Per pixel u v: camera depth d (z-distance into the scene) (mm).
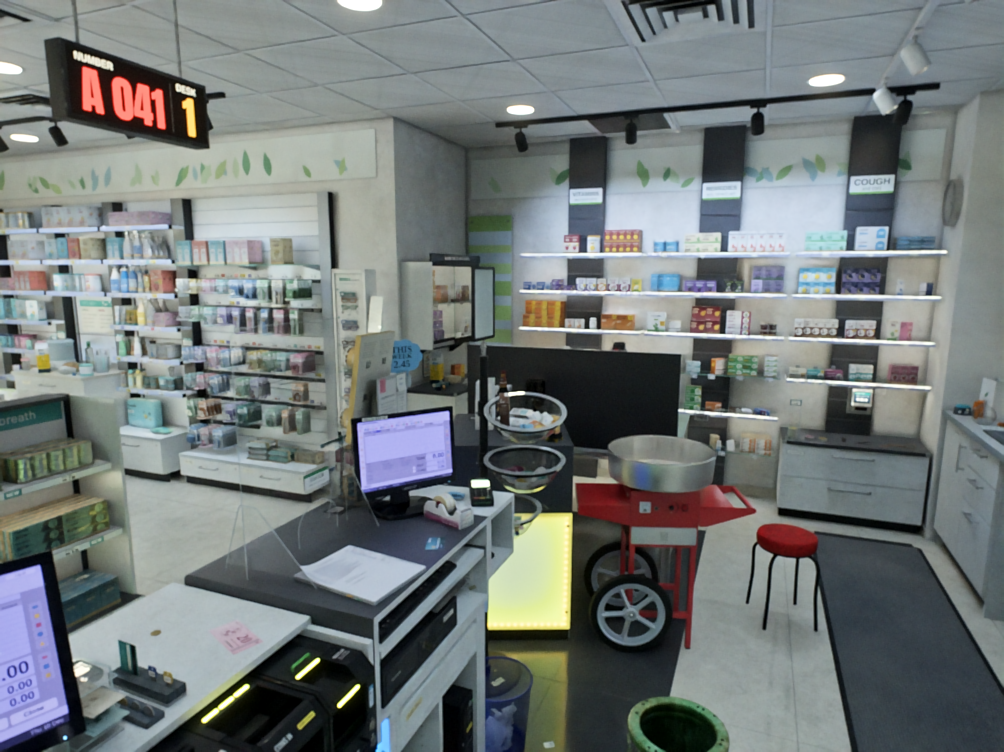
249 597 1611
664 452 3297
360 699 1427
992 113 3828
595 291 5186
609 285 5124
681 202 5038
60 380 5502
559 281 5282
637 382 3509
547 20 2786
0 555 2470
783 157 4716
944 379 4143
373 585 1602
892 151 4396
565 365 3633
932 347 4481
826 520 4640
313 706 1287
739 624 3275
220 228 5229
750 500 5067
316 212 4854
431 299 4692
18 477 2475
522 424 2521
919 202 4451
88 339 6053
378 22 2815
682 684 2795
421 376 5161
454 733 2007
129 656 1270
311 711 1276
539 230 5507
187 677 1304
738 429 5147
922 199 4441
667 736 1996
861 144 4458
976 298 4002
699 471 2840
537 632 3124
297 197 4898
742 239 4709
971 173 3912
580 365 3603
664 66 3399
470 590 2144
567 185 5349
